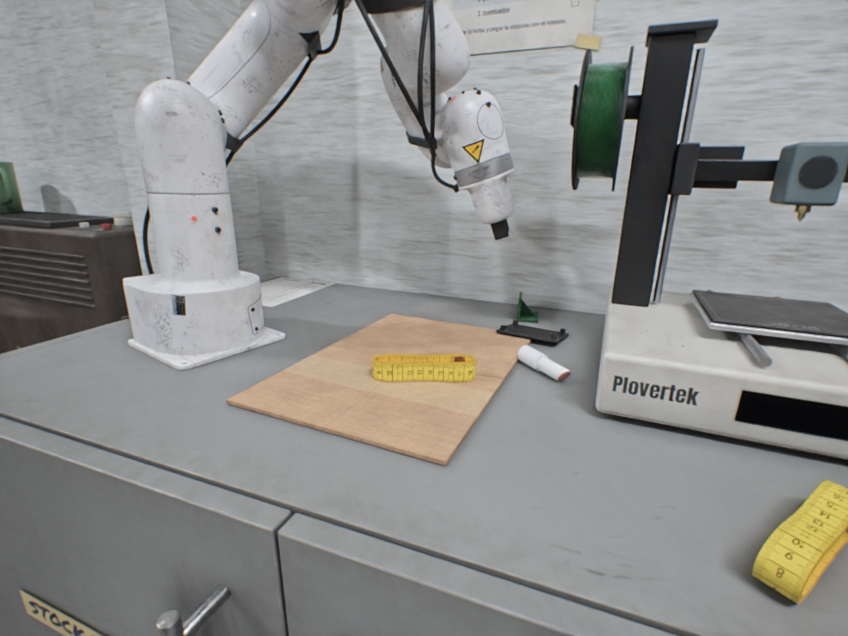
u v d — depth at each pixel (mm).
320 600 257
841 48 512
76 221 886
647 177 458
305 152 793
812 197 380
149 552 309
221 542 276
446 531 255
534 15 609
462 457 323
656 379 350
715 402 339
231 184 789
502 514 269
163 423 358
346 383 425
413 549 247
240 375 447
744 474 311
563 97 625
